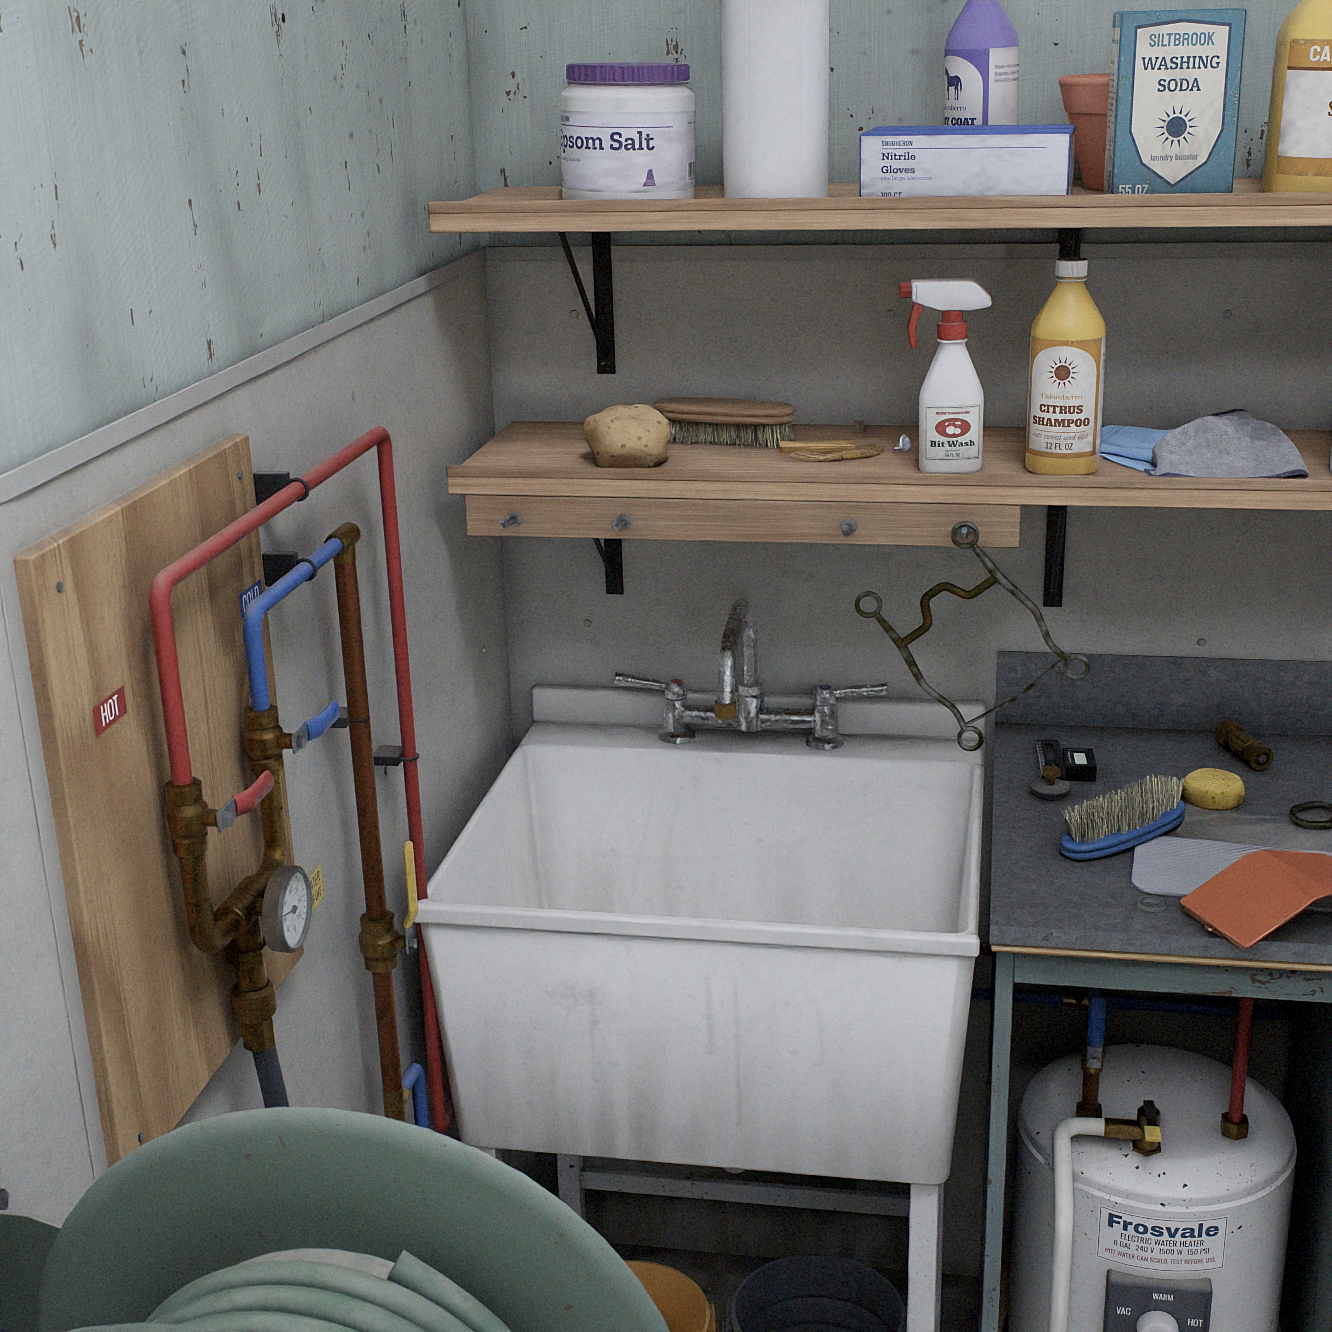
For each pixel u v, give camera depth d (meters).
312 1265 1.102
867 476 2.035
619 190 1.987
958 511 2.032
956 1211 2.704
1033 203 1.904
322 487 1.800
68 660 1.283
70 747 1.290
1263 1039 2.519
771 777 2.398
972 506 2.027
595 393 2.373
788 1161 2.070
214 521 1.516
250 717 1.557
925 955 1.928
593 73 1.964
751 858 2.435
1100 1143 2.167
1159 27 1.853
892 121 2.199
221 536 1.466
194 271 1.513
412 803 1.988
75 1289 1.196
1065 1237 2.003
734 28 1.928
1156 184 1.906
